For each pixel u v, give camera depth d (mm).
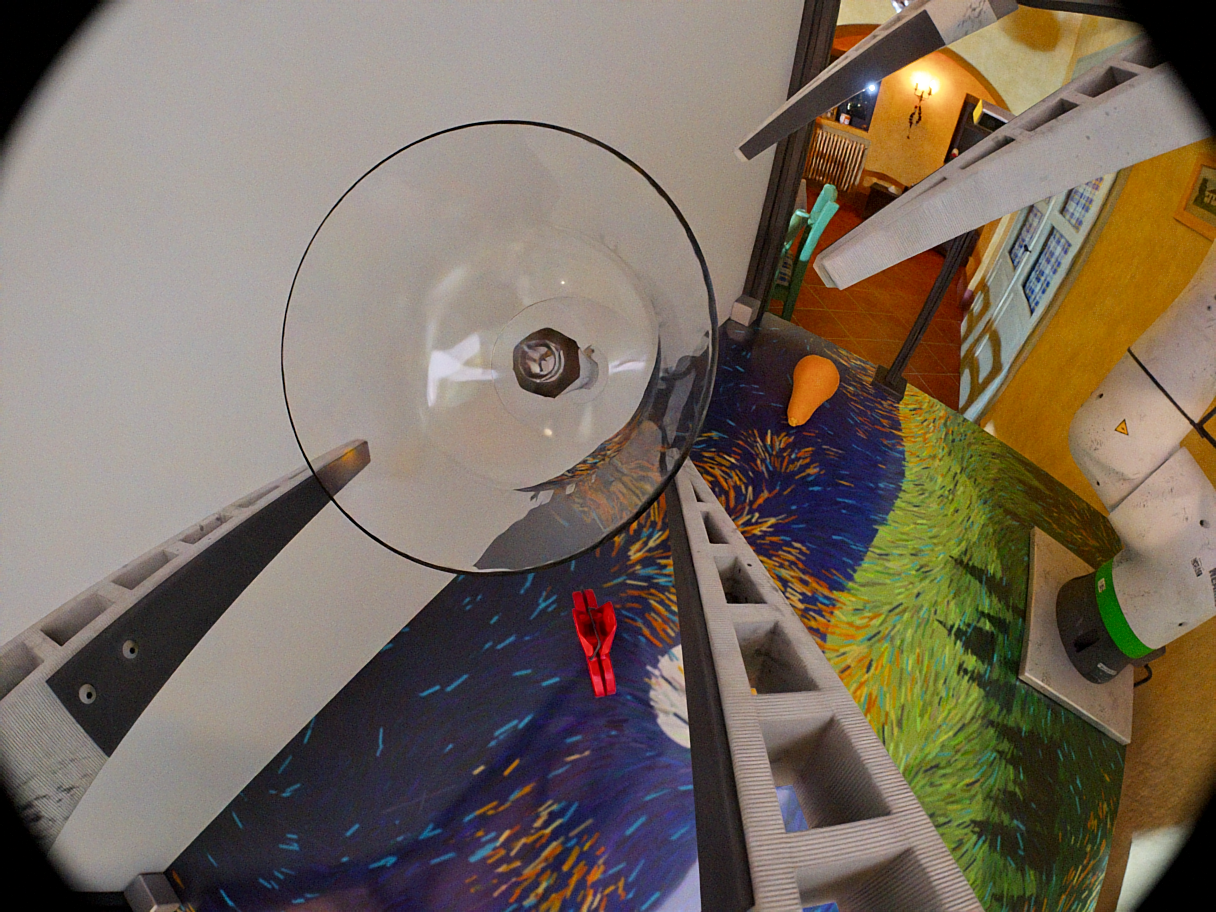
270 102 112
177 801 196
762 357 682
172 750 188
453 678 366
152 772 172
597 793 311
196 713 203
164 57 66
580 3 187
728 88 362
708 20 275
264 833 244
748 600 55
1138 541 277
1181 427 235
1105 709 298
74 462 105
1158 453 259
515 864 268
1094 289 913
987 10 67
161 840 181
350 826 268
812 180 4456
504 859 270
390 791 294
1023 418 1251
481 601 416
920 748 324
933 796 291
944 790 293
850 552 466
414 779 304
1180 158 412
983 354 1932
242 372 167
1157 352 245
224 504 185
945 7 72
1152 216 580
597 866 271
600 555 455
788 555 463
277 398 190
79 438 105
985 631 398
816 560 459
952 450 581
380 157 168
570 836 287
